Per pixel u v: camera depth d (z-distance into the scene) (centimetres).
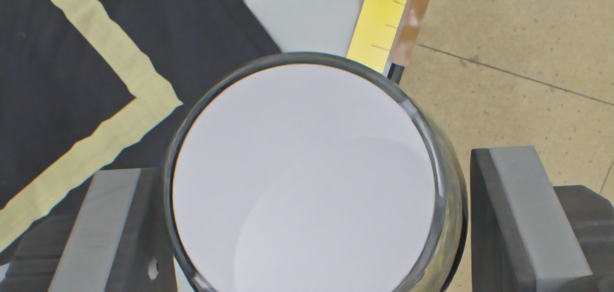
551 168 148.1
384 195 12.1
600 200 13.9
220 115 12.0
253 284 12.1
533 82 143.7
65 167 53.5
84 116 53.3
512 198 13.0
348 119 12.0
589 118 145.8
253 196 12.0
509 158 14.0
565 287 11.0
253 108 12.0
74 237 12.6
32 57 52.5
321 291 12.1
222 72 53.2
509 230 12.3
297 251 12.1
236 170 12.0
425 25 140.3
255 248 12.1
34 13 51.8
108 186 13.7
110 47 52.6
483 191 13.6
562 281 11.4
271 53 53.0
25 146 53.8
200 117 12.0
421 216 12.1
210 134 12.0
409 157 12.1
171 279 14.8
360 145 12.1
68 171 53.4
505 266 12.2
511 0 139.7
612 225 13.3
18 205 53.9
